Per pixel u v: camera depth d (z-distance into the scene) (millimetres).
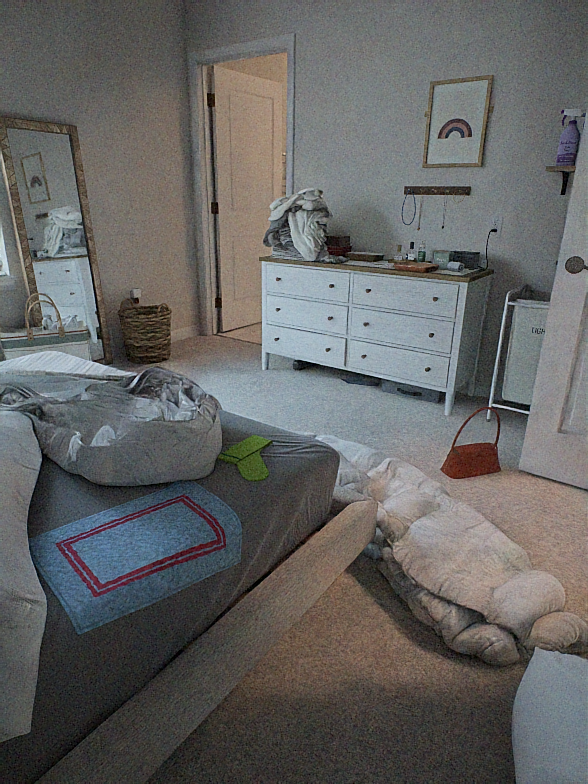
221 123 4046
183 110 3909
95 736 912
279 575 1304
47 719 865
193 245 4280
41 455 1367
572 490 2206
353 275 3036
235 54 3581
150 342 3680
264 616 1214
